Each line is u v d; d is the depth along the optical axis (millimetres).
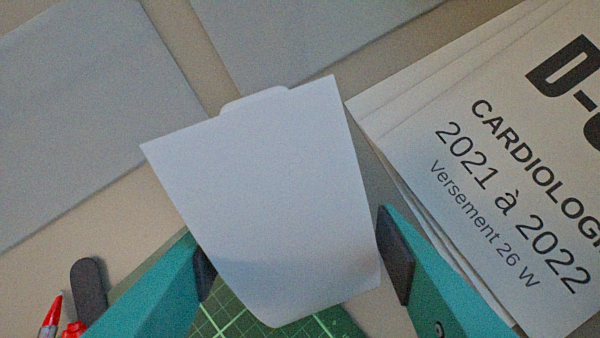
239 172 65
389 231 86
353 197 73
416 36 181
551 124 160
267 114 61
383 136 166
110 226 175
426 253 71
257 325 155
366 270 92
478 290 149
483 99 165
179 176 63
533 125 161
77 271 167
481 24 179
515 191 155
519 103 163
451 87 170
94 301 163
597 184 152
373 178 167
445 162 161
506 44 172
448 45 177
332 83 62
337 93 62
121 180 180
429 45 179
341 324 152
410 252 74
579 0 171
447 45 177
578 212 151
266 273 80
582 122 159
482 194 156
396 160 163
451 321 53
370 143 170
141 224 174
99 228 176
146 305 54
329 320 153
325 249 80
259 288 83
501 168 158
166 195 176
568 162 156
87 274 166
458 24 180
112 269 170
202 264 73
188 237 77
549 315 143
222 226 69
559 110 161
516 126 161
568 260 147
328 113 63
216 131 61
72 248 175
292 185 68
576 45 167
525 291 146
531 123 161
